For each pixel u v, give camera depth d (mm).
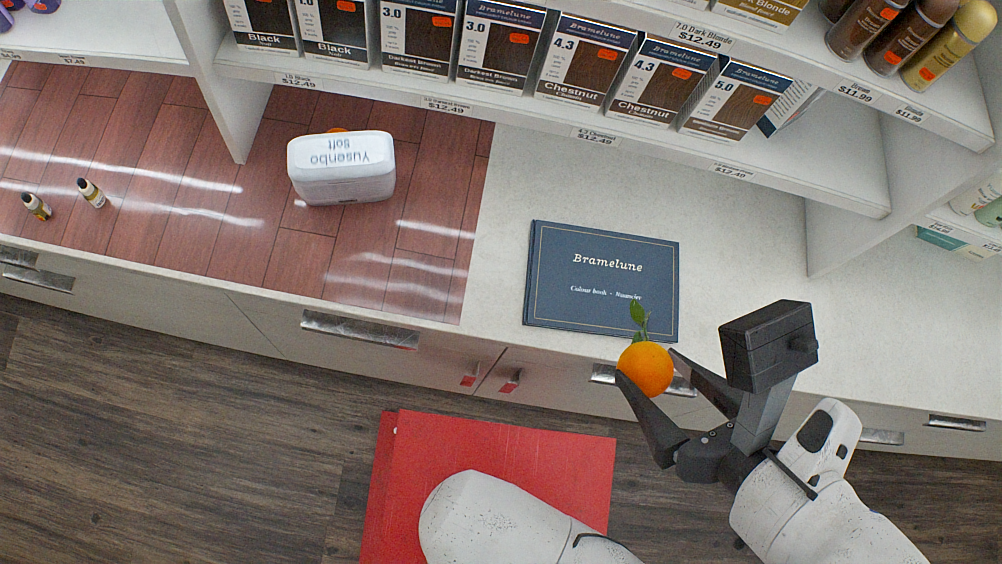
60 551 1473
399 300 950
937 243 1132
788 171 823
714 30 583
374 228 978
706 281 1032
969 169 668
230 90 841
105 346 1673
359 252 963
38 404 1586
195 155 973
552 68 731
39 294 1448
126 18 768
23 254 997
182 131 982
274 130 1004
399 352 1287
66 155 939
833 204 851
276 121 1010
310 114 1022
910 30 533
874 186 844
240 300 1084
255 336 1395
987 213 813
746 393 444
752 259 1058
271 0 662
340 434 1708
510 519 558
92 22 759
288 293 930
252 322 1263
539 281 977
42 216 888
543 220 1023
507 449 952
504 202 1022
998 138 615
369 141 835
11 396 1576
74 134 953
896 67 586
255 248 942
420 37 703
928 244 1138
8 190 905
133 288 1149
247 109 931
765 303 1037
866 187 840
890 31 559
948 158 712
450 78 788
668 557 1725
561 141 1072
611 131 798
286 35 725
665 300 997
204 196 954
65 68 987
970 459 1957
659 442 504
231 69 762
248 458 1650
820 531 384
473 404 1785
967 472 1940
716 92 716
